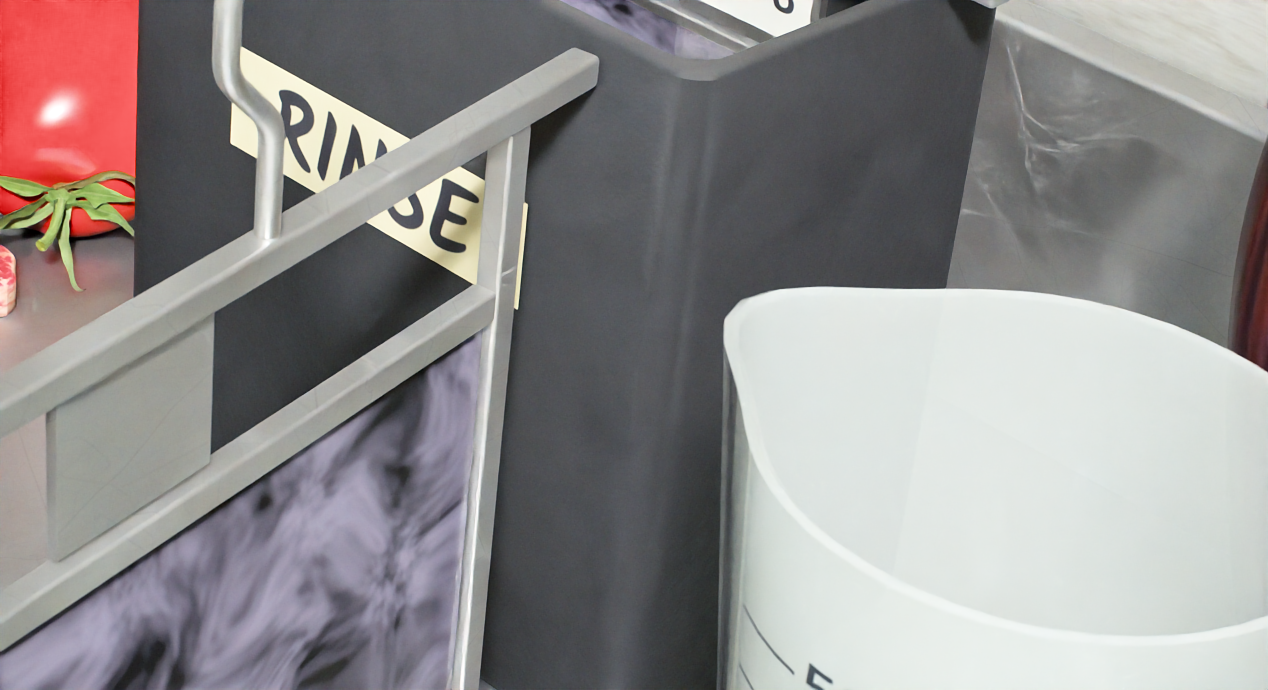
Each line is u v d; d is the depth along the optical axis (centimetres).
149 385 42.0
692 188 49.8
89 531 42.1
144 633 44.5
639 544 53.7
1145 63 62.7
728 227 50.9
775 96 50.3
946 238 57.0
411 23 52.8
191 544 44.7
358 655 50.7
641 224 50.5
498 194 48.8
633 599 54.4
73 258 70.6
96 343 40.4
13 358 66.5
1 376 39.4
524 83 48.5
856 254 54.7
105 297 69.2
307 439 46.1
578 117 50.7
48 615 41.7
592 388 52.8
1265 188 46.1
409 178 45.7
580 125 50.7
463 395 50.5
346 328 57.2
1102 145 63.3
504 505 55.7
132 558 43.0
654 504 53.3
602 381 52.5
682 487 53.6
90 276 69.9
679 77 48.8
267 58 56.0
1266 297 45.6
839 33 50.9
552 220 52.0
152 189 60.1
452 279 54.5
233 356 60.1
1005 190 65.6
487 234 49.3
